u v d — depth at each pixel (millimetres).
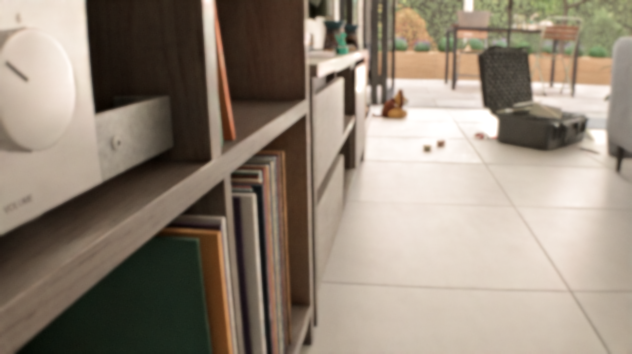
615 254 1221
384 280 1130
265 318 548
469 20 5391
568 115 2537
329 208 1068
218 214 436
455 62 5429
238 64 754
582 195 1722
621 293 1020
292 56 739
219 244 379
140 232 262
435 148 2513
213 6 382
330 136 1048
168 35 347
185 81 355
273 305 632
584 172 2034
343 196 1469
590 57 6837
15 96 172
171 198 300
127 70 359
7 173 196
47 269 189
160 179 322
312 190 859
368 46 5873
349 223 1491
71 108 209
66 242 217
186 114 362
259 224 516
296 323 800
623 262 1171
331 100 1046
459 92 5308
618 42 1903
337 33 1535
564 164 2174
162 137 349
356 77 1708
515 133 2551
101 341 409
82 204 271
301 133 771
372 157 2328
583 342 854
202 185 350
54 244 214
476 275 1142
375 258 1247
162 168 351
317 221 902
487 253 1261
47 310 183
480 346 865
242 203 474
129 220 250
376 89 4147
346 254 1273
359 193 1782
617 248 1257
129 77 360
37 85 185
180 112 362
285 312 705
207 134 364
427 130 3020
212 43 358
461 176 1991
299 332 774
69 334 413
